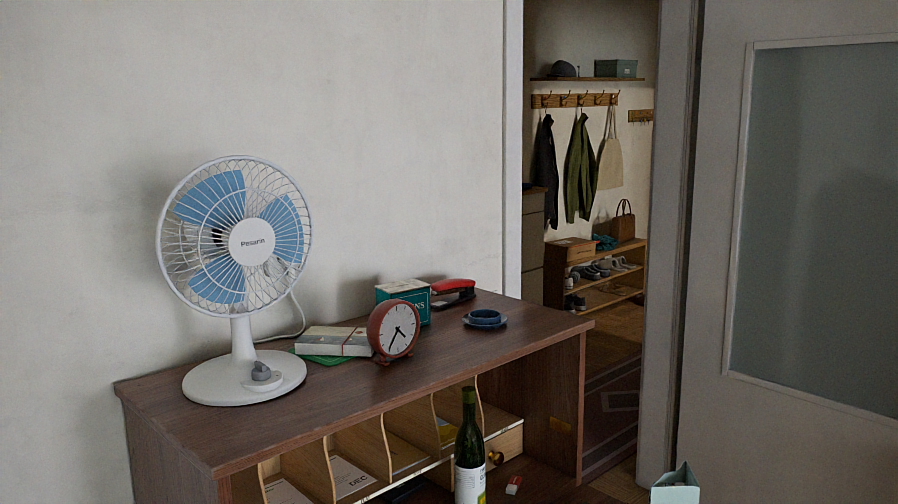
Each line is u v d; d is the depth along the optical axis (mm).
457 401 1644
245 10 1288
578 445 1578
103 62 1134
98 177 1155
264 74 1333
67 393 1172
